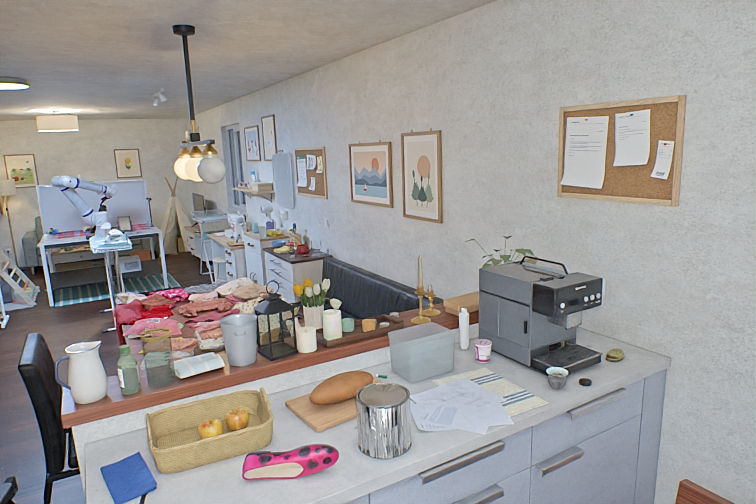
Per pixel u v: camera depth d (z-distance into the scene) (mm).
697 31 1738
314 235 4955
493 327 2068
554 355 1922
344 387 1644
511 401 1688
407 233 3515
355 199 4090
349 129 4046
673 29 1807
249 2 2401
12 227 8521
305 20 2782
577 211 2277
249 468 1305
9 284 6402
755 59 1598
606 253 2176
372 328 2024
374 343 1983
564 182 2285
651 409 1989
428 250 3324
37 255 8127
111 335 5138
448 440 1482
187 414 1581
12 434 3307
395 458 1405
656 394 1991
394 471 1354
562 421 1711
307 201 4996
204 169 2583
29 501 2640
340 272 4179
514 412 1618
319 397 1617
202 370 1703
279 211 5749
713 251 1792
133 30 2822
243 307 3187
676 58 1813
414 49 3166
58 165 8723
